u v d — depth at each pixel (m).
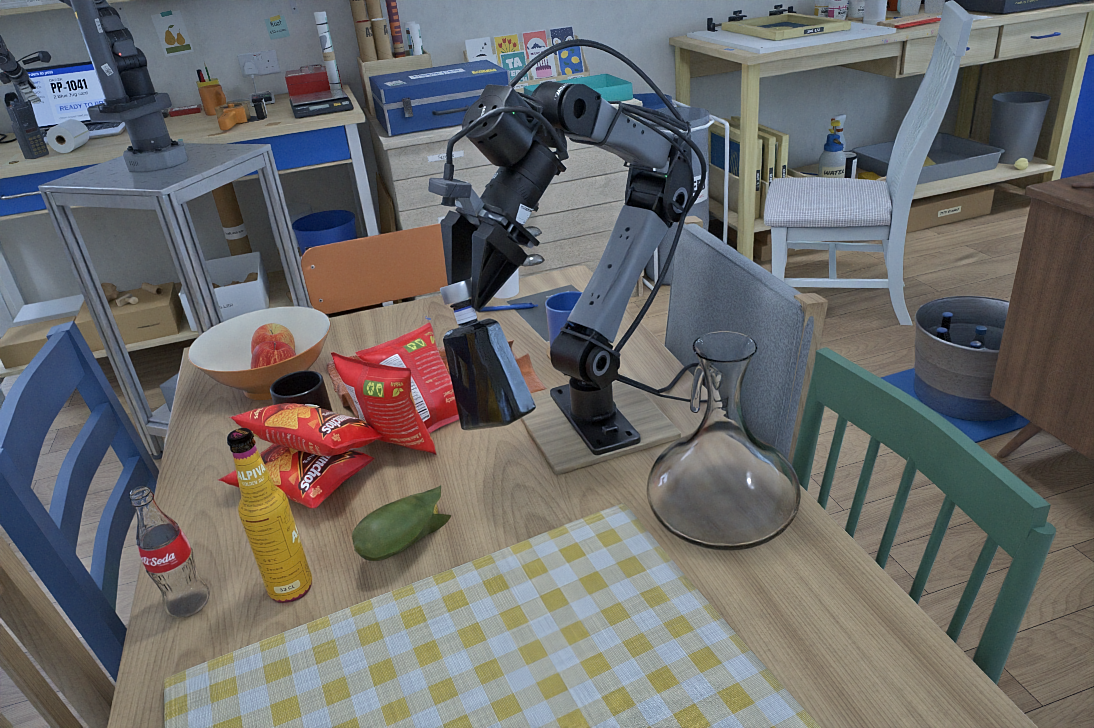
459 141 2.827
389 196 3.030
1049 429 1.986
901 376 2.638
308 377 1.264
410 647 0.865
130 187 2.070
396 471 1.168
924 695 0.772
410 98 2.781
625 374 1.328
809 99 3.957
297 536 0.941
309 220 3.147
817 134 4.058
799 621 0.864
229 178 2.232
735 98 3.836
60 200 2.173
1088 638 1.697
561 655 0.839
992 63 4.081
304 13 3.132
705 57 3.632
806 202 2.873
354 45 3.236
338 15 3.170
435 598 0.921
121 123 2.892
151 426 2.535
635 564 0.938
